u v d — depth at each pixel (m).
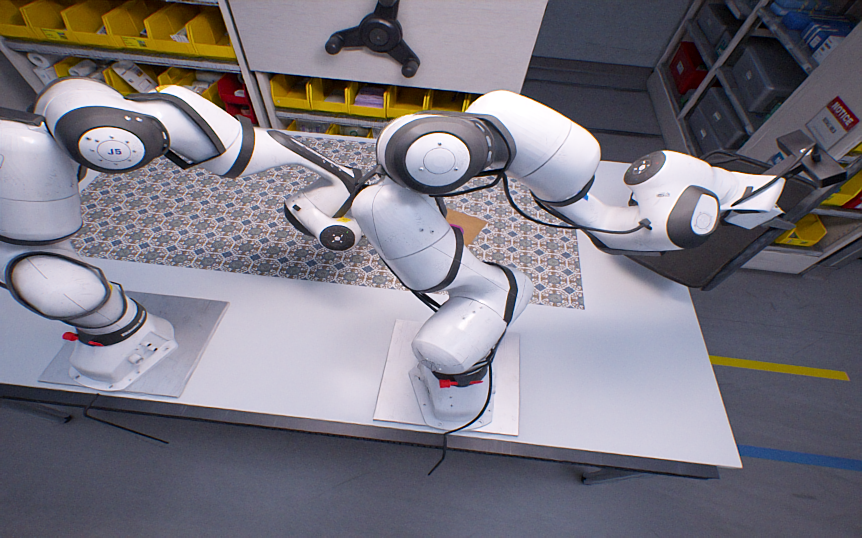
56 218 0.636
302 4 1.325
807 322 2.063
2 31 1.586
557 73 3.577
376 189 0.561
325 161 0.822
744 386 1.833
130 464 1.529
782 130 1.895
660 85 3.244
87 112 0.534
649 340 1.091
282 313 1.092
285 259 1.205
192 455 1.557
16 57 1.675
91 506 1.441
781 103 2.108
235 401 0.942
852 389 1.847
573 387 1.000
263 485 1.505
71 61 1.807
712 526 1.488
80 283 0.680
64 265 0.691
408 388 0.965
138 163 0.591
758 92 2.140
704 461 0.907
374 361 1.019
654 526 1.480
